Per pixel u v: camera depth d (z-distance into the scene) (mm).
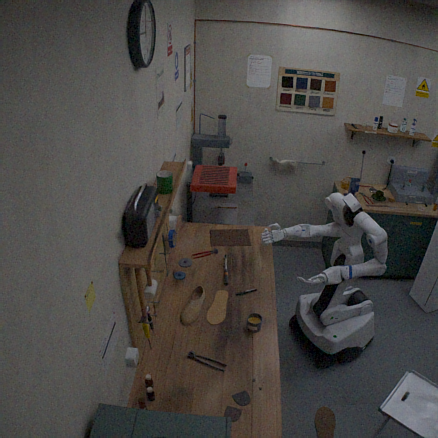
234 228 2953
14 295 711
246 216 3215
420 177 3551
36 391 792
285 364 2962
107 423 1087
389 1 2753
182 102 2755
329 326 2811
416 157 3573
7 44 586
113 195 1338
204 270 2532
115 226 1386
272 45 3124
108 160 1253
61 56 817
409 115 3341
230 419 1121
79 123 983
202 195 3495
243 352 1978
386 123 3417
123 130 1390
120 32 1213
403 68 3094
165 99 2122
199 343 2027
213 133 3632
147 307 1727
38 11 665
